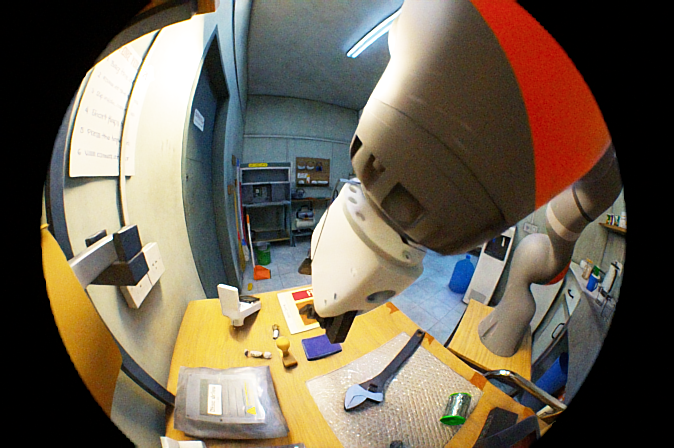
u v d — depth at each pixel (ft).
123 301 0.384
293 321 1.386
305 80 6.643
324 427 0.497
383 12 1.787
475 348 1.159
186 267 1.531
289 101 8.630
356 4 1.598
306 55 4.463
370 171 0.212
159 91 0.538
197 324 1.092
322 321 0.486
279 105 8.469
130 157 0.484
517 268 1.005
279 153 9.558
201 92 1.886
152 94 0.467
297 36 3.175
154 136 0.734
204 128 2.642
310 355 1.028
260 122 8.373
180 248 1.439
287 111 8.833
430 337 1.158
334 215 0.447
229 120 3.943
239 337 1.108
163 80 0.508
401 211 0.197
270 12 1.697
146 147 0.662
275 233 10.100
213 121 3.198
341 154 11.379
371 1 1.389
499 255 3.664
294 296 1.744
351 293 0.323
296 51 4.117
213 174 3.752
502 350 0.892
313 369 0.933
